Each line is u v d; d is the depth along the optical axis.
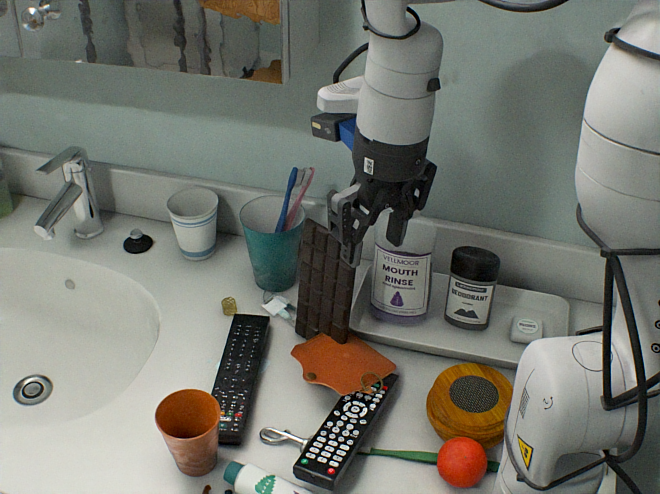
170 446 0.822
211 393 0.937
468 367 0.923
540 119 0.971
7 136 1.268
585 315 1.077
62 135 1.229
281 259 1.070
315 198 1.148
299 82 1.044
